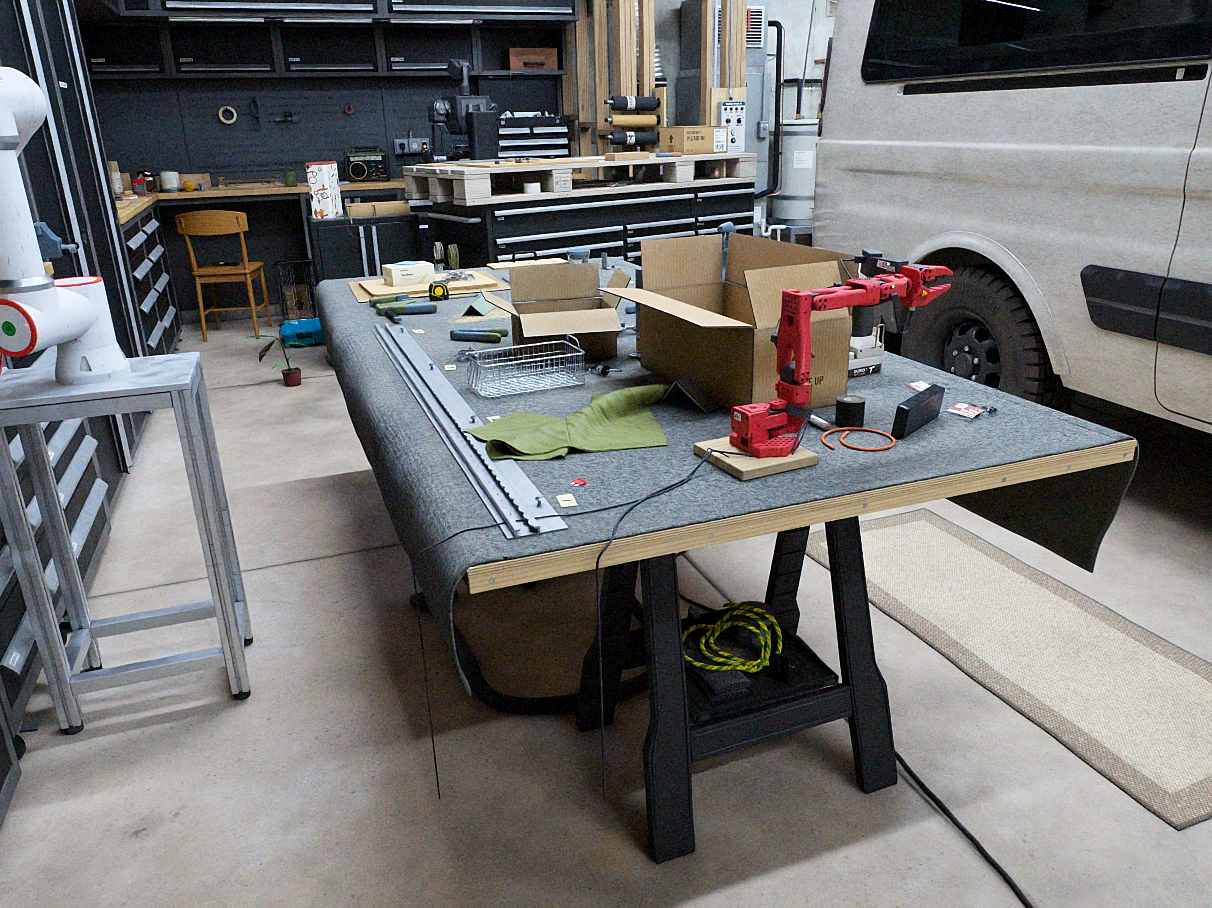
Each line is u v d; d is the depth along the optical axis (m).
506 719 2.126
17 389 1.921
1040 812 1.804
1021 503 1.809
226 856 1.748
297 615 2.602
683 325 1.821
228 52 5.858
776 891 1.636
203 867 1.723
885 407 1.710
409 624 2.540
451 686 2.256
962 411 1.648
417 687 2.256
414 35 6.203
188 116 6.063
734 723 1.738
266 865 1.724
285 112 6.252
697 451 1.490
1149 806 1.804
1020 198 3.079
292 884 1.679
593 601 2.636
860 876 1.664
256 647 2.448
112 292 3.801
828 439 1.550
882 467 1.422
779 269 1.631
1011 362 3.241
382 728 2.106
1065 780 1.887
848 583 1.803
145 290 4.713
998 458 1.446
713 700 1.775
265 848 1.764
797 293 1.392
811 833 1.766
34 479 2.144
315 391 4.794
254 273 6.041
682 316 1.624
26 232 1.757
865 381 1.878
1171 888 1.621
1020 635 2.400
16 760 1.924
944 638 2.395
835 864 1.692
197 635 2.513
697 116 6.903
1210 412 2.583
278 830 1.809
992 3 4.219
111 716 2.175
